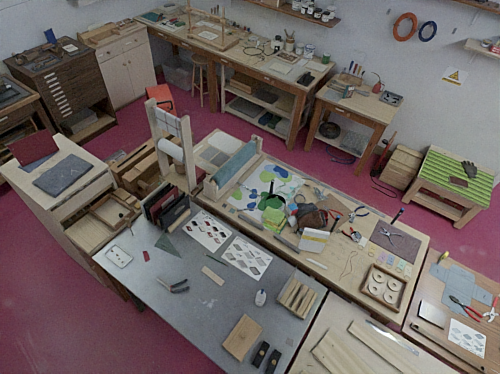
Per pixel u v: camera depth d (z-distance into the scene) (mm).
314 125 3459
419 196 3189
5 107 2660
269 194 2191
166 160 2186
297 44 3433
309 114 4056
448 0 2519
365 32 3049
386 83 3235
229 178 2189
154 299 1650
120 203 1993
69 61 2996
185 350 2288
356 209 2132
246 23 3770
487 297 1878
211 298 1669
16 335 2288
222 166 2152
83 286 2557
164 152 2122
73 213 1897
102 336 2320
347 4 2988
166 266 1775
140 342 2307
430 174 3020
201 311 1622
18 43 3013
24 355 2206
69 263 2681
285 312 1642
